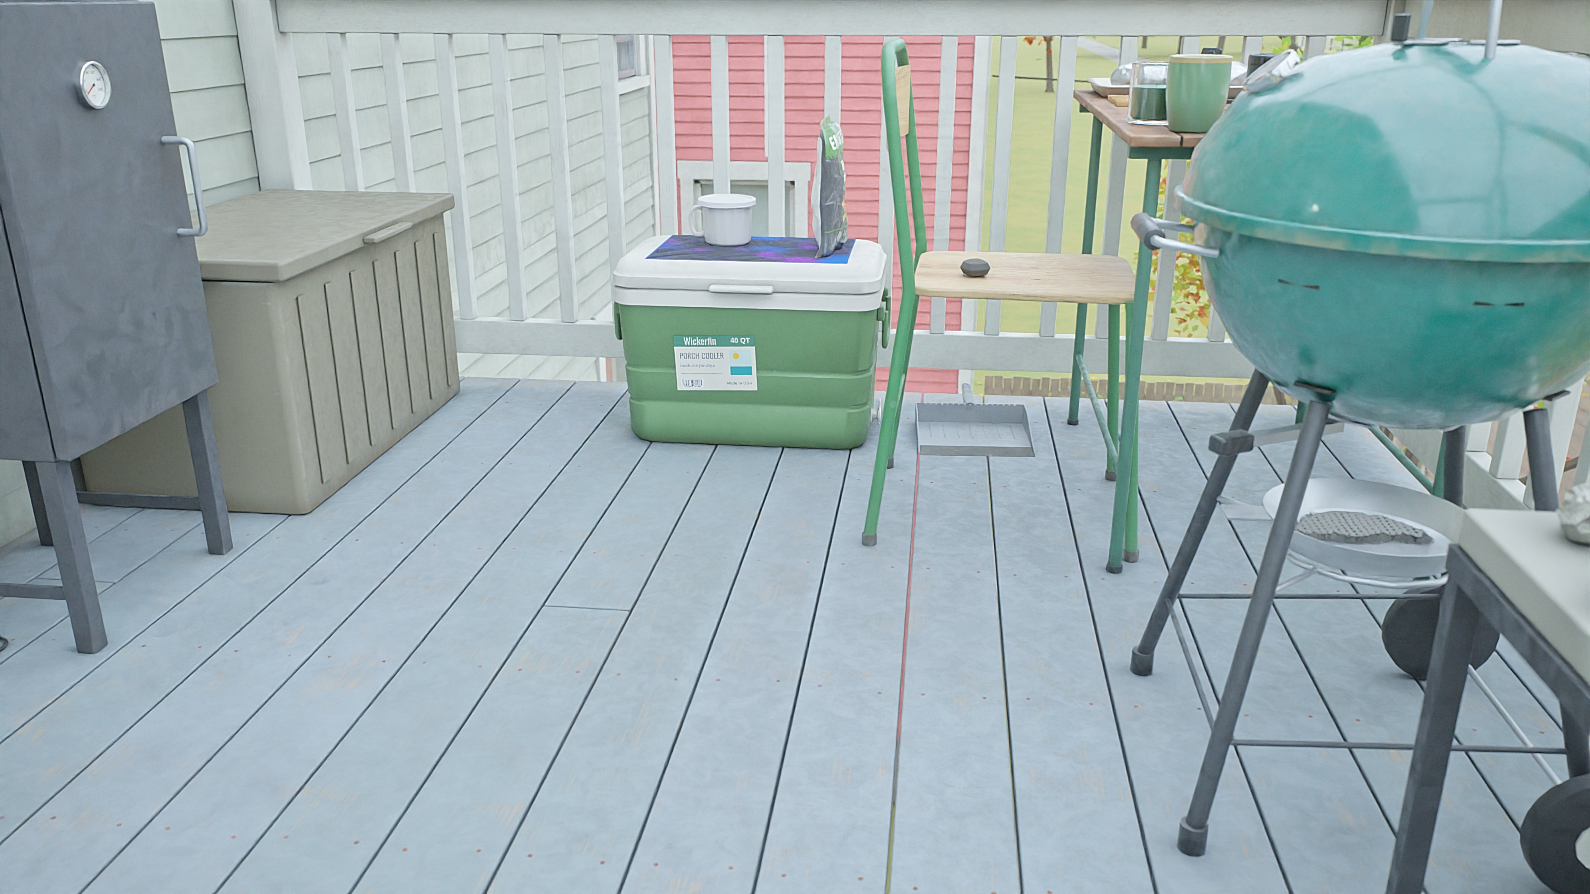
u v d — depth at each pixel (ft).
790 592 6.731
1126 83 8.019
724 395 8.741
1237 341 4.594
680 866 4.623
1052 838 4.776
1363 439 9.035
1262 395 5.128
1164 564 7.064
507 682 5.855
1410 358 4.026
